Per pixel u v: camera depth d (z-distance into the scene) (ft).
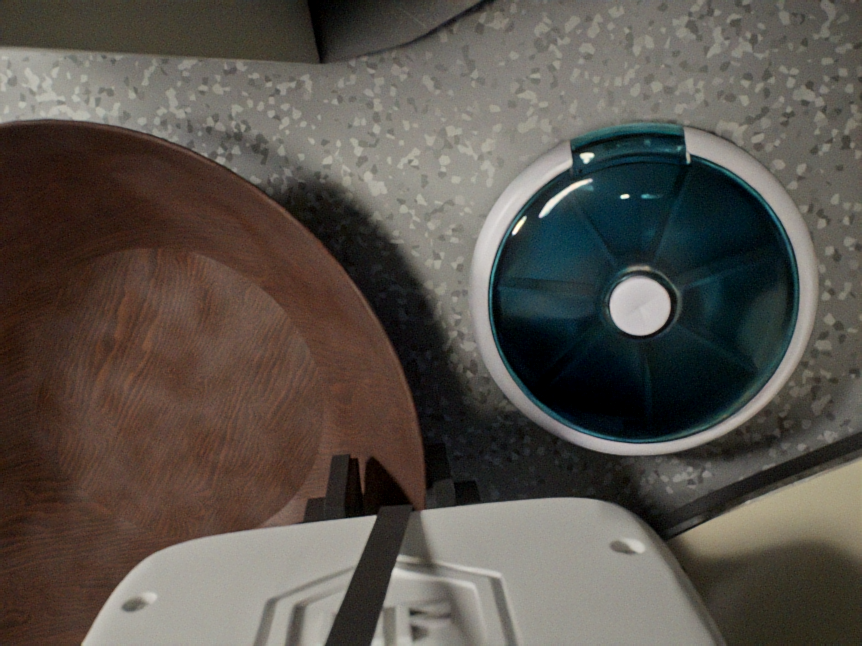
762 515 0.716
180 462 0.896
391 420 0.737
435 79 0.753
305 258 0.715
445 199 0.781
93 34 0.354
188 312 0.847
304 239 0.658
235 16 0.513
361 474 0.809
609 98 0.735
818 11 0.691
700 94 0.722
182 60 0.784
